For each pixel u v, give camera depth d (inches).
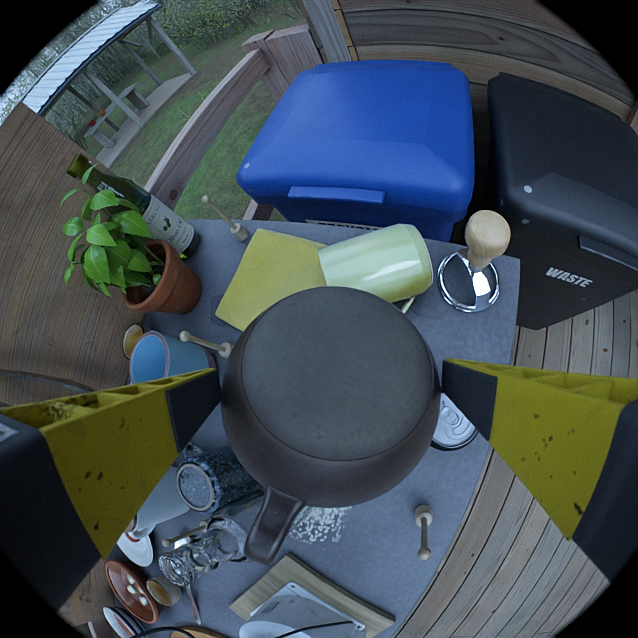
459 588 32.31
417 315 13.23
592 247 12.21
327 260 11.35
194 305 17.31
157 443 2.33
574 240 13.50
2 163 6.01
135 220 11.01
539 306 29.15
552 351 38.67
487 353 11.76
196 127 22.52
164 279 13.64
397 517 11.10
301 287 14.74
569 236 13.47
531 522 31.94
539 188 13.17
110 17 78.18
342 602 9.94
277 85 31.49
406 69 18.84
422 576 9.72
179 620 12.07
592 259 14.23
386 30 19.19
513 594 27.40
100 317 15.33
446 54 19.87
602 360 34.33
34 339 10.82
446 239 23.55
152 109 160.14
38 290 10.68
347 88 19.86
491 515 35.20
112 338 16.52
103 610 11.19
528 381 2.01
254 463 3.40
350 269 11.08
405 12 15.96
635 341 31.63
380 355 3.45
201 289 17.56
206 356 15.00
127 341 16.93
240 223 18.07
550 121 13.36
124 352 16.41
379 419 3.00
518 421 2.09
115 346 16.85
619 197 10.57
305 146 19.11
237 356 3.71
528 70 16.36
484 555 33.03
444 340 12.56
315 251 15.03
